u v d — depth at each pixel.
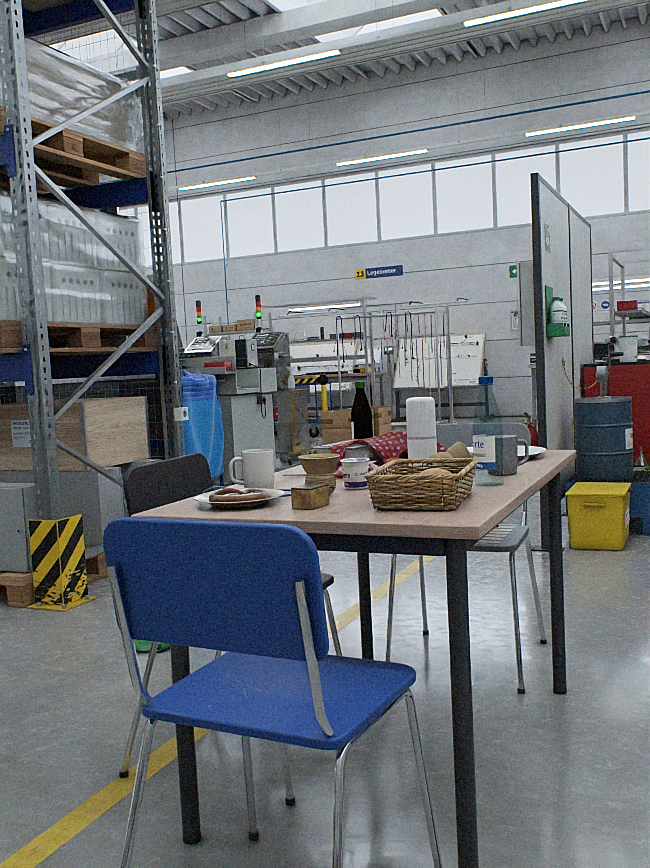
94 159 4.779
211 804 2.052
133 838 1.503
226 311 16.429
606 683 2.670
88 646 3.298
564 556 4.352
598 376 4.897
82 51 14.142
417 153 13.197
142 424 4.905
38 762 2.325
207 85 12.006
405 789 2.076
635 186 13.282
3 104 3.766
